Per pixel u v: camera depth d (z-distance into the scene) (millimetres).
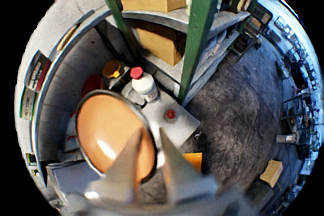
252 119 1270
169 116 315
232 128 1263
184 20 150
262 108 1303
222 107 1351
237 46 1275
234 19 174
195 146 1234
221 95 1399
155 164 85
